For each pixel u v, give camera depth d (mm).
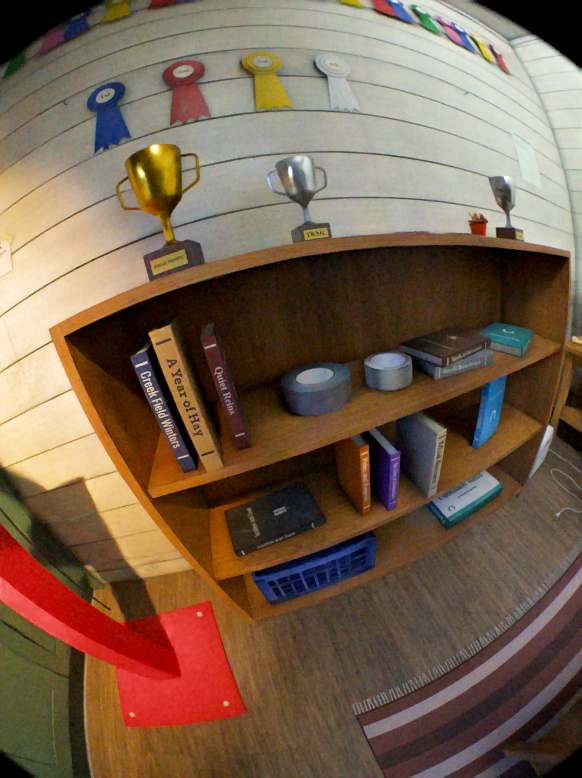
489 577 682
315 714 450
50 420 601
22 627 377
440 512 864
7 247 364
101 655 399
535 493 882
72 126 271
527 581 596
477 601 627
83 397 319
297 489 753
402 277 649
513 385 835
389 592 773
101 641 388
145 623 759
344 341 691
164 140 387
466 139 497
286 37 252
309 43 273
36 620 289
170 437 412
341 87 377
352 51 298
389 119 451
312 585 750
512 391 848
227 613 809
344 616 737
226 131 414
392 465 570
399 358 579
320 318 649
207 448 419
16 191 300
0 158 210
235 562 605
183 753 311
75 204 396
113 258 493
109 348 422
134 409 479
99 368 371
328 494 747
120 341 480
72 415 618
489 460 687
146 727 378
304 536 642
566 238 758
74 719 287
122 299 284
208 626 755
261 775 260
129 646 470
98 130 308
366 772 235
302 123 436
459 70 311
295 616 770
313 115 427
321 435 467
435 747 247
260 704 496
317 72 346
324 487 773
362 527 627
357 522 644
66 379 575
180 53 233
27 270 420
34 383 546
